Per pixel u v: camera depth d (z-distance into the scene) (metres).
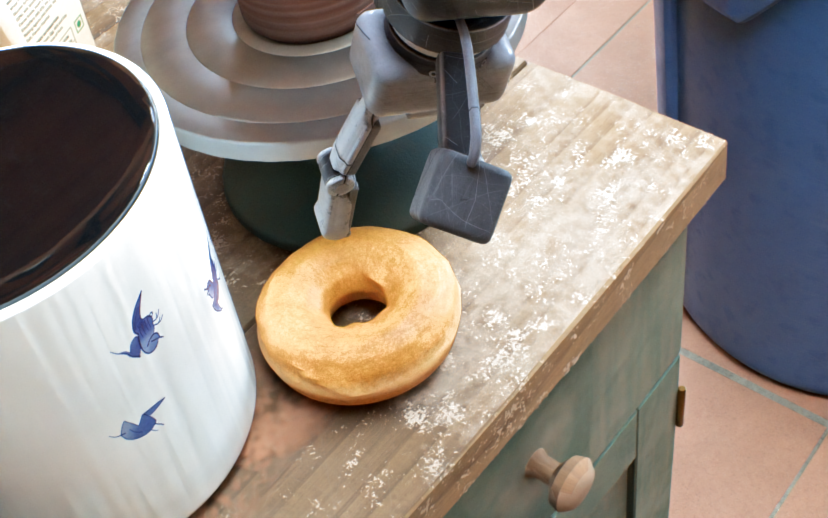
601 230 0.652
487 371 0.599
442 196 0.372
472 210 0.374
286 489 0.566
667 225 0.662
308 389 0.579
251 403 0.582
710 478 1.454
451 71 0.401
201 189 0.715
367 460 0.572
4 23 0.608
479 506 0.649
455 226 0.374
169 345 0.494
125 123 0.485
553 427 0.687
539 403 0.616
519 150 0.703
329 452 0.578
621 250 0.641
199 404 0.526
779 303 1.414
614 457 0.797
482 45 0.418
